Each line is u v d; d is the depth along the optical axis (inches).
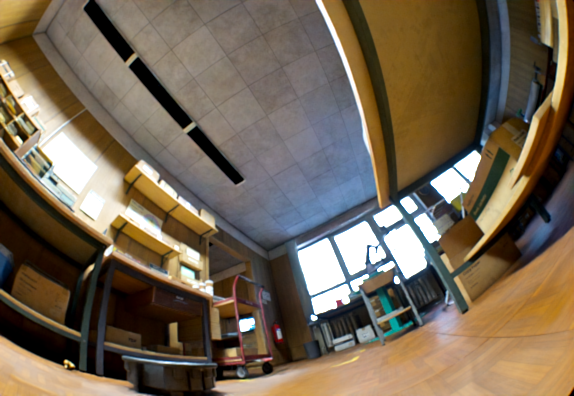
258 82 89.68
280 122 108.08
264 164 125.63
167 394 16.18
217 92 88.22
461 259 28.38
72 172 47.11
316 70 90.56
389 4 14.00
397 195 36.65
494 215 17.90
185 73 76.79
